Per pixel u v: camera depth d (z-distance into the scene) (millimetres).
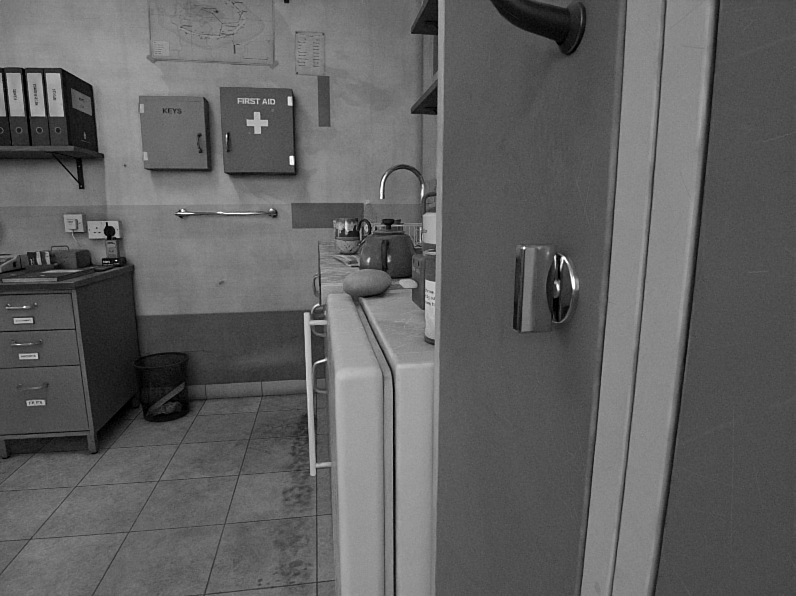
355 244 1636
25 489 1692
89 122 2169
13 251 2276
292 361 2605
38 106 1929
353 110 2427
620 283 176
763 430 119
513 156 269
